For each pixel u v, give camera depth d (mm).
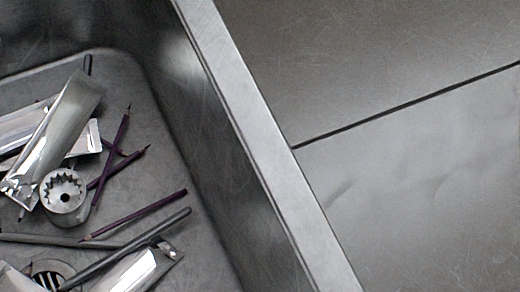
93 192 947
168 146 973
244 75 798
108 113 991
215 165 859
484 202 1673
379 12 1866
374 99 1770
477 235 1642
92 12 985
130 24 983
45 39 989
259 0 1873
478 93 1782
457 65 1811
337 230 1641
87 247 919
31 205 911
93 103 974
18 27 960
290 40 1829
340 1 1877
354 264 1612
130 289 886
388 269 1609
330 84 1783
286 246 737
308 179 1687
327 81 1786
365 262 1614
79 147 951
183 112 908
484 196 1679
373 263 1613
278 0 1874
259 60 1805
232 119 779
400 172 1698
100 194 946
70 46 1012
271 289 811
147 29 942
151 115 990
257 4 1868
